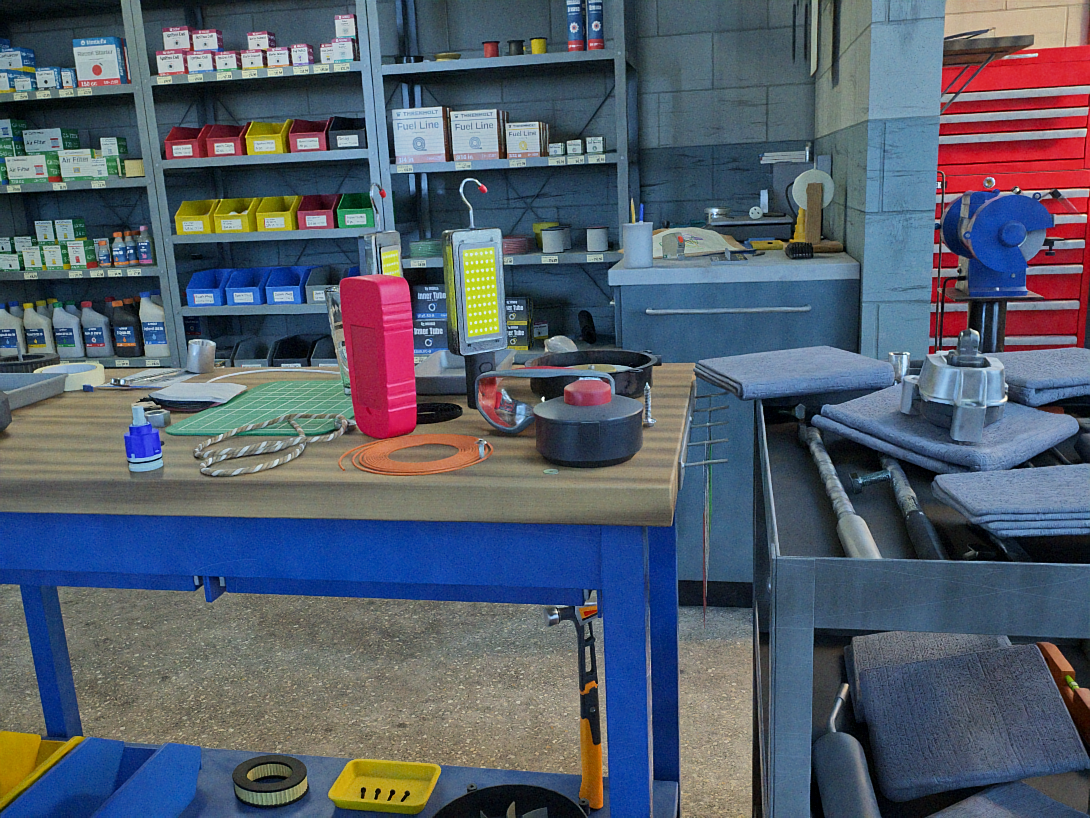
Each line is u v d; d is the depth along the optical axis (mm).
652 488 899
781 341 2370
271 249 4153
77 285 4367
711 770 1887
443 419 1177
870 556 755
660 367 1441
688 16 3623
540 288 3976
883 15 2112
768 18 3574
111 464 1060
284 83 3952
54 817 1428
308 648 2466
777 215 3153
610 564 945
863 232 2253
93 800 1515
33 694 2302
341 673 2332
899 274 2235
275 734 2084
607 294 3931
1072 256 3105
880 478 964
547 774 1564
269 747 2037
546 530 963
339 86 3930
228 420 1222
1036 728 1025
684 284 2381
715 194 3759
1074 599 666
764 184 3716
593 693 1419
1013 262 2242
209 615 2687
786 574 696
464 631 2518
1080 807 1017
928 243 2207
